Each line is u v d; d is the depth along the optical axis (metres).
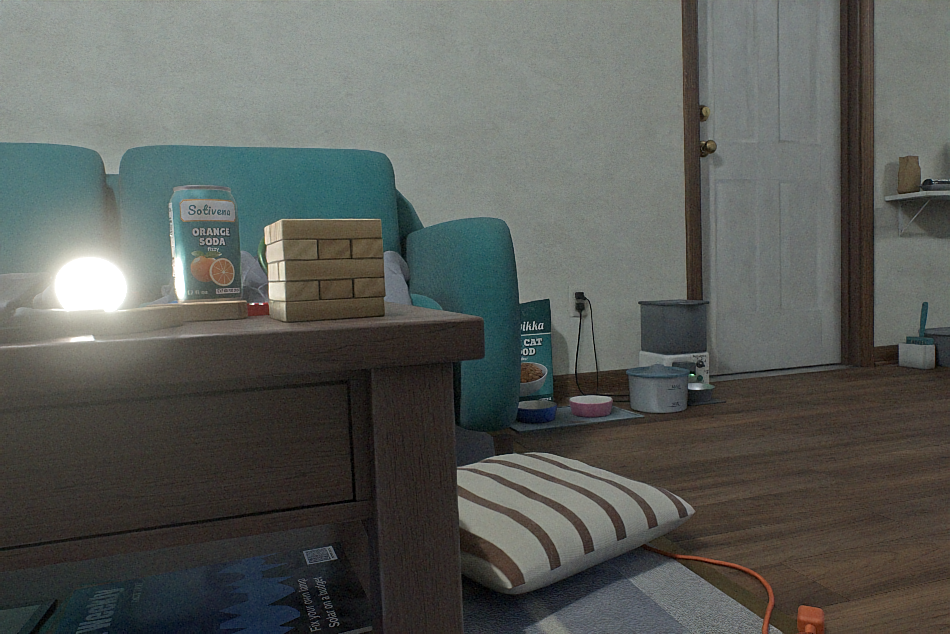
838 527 1.180
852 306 2.897
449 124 2.302
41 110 1.943
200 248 0.666
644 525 1.037
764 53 2.756
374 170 1.902
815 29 2.834
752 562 1.056
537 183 2.409
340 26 2.179
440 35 2.278
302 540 0.836
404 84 2.250
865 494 1.339
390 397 0.474
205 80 2.068
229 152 1.791
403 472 0.480
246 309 0.579
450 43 2.289
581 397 2.223
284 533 0.862
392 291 1.412
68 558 0.437
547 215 2.426
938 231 2.983
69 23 1.953
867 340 2.877
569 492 1.056
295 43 2.140
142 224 1.704
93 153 1.728
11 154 1.640
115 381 0.404
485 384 1.480
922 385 2.433
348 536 0.843
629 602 0.934
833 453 1.628
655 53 2.523
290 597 0.656
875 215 2.874
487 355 1.465
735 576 1.011
